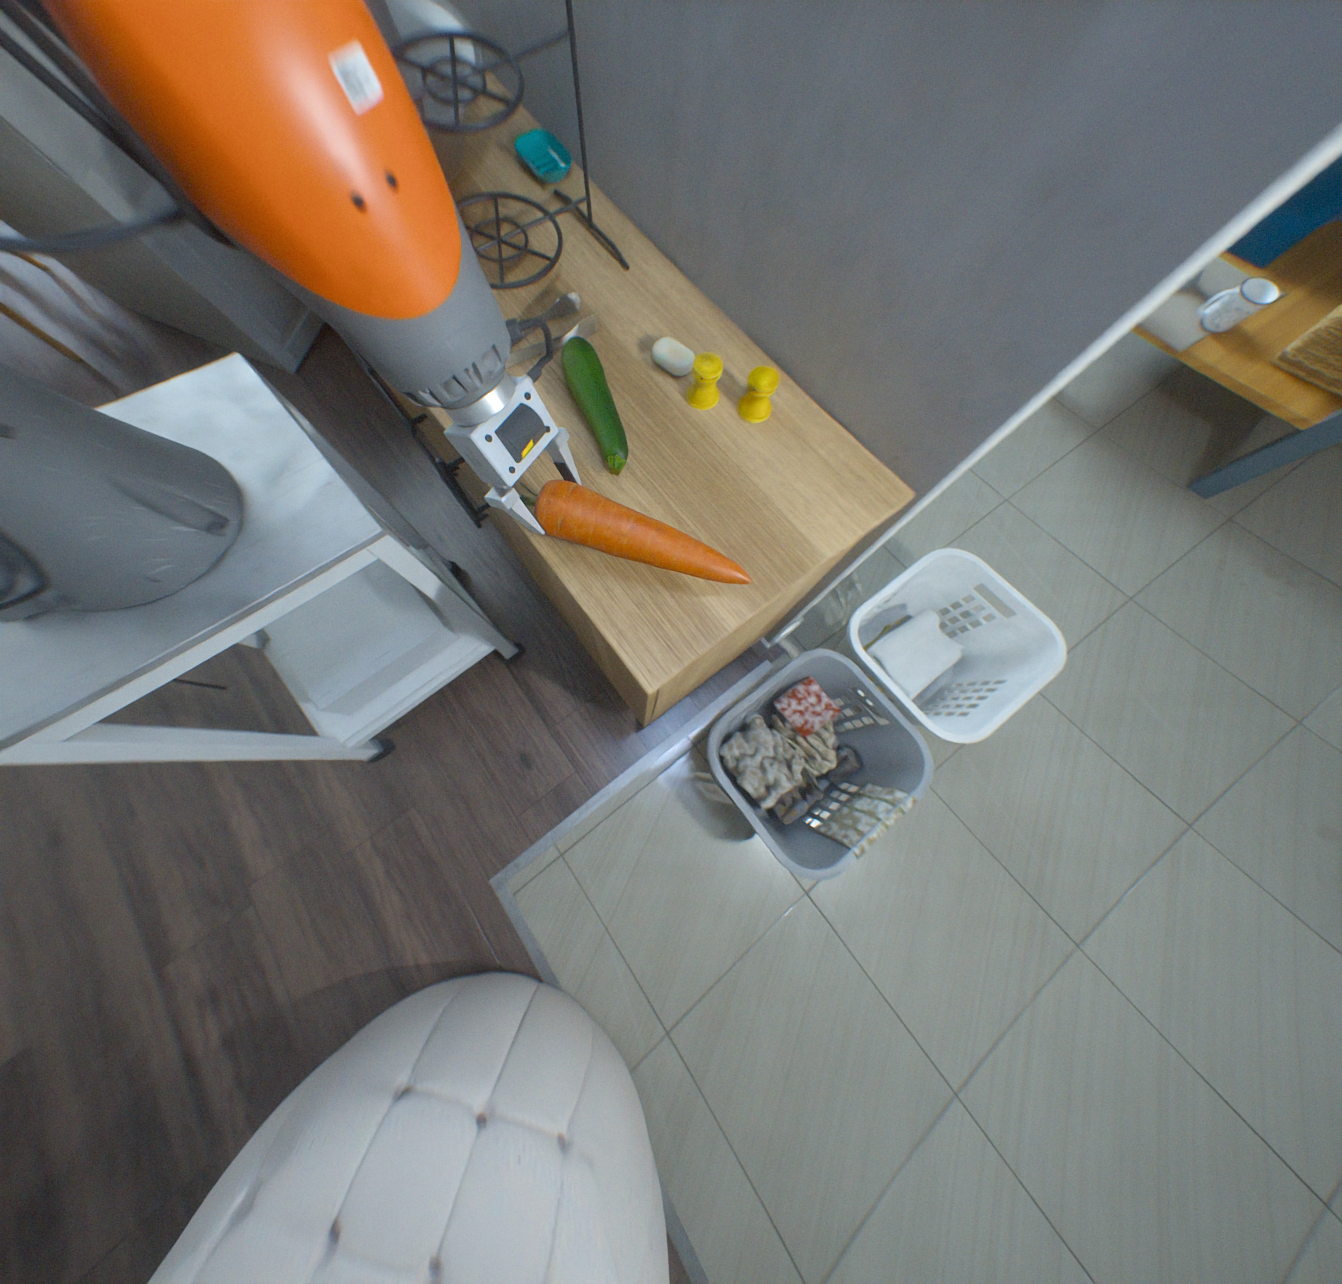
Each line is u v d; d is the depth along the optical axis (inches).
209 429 25.20
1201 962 44.37
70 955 42.72
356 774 47.32
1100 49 12.19
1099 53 12.22
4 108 39.99
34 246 9.74
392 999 41.66
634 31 21.66
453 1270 25.33
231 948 42.77
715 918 43.94
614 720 49.53
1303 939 45.32
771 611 29.16
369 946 42.82
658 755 48.39
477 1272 25.27
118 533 19.95
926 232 16.49
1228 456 61.95
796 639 53.05
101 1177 38.72
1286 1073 42.34
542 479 22.31
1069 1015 42.68
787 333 23.41
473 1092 28.97
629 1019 41.45
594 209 28.31
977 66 13.76
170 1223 37.95
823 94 16.90
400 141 9.44
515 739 48.68
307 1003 41.58
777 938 43.60
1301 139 11.00
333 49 8.40
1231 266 57.94
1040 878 45.87
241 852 45.06
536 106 29.91
